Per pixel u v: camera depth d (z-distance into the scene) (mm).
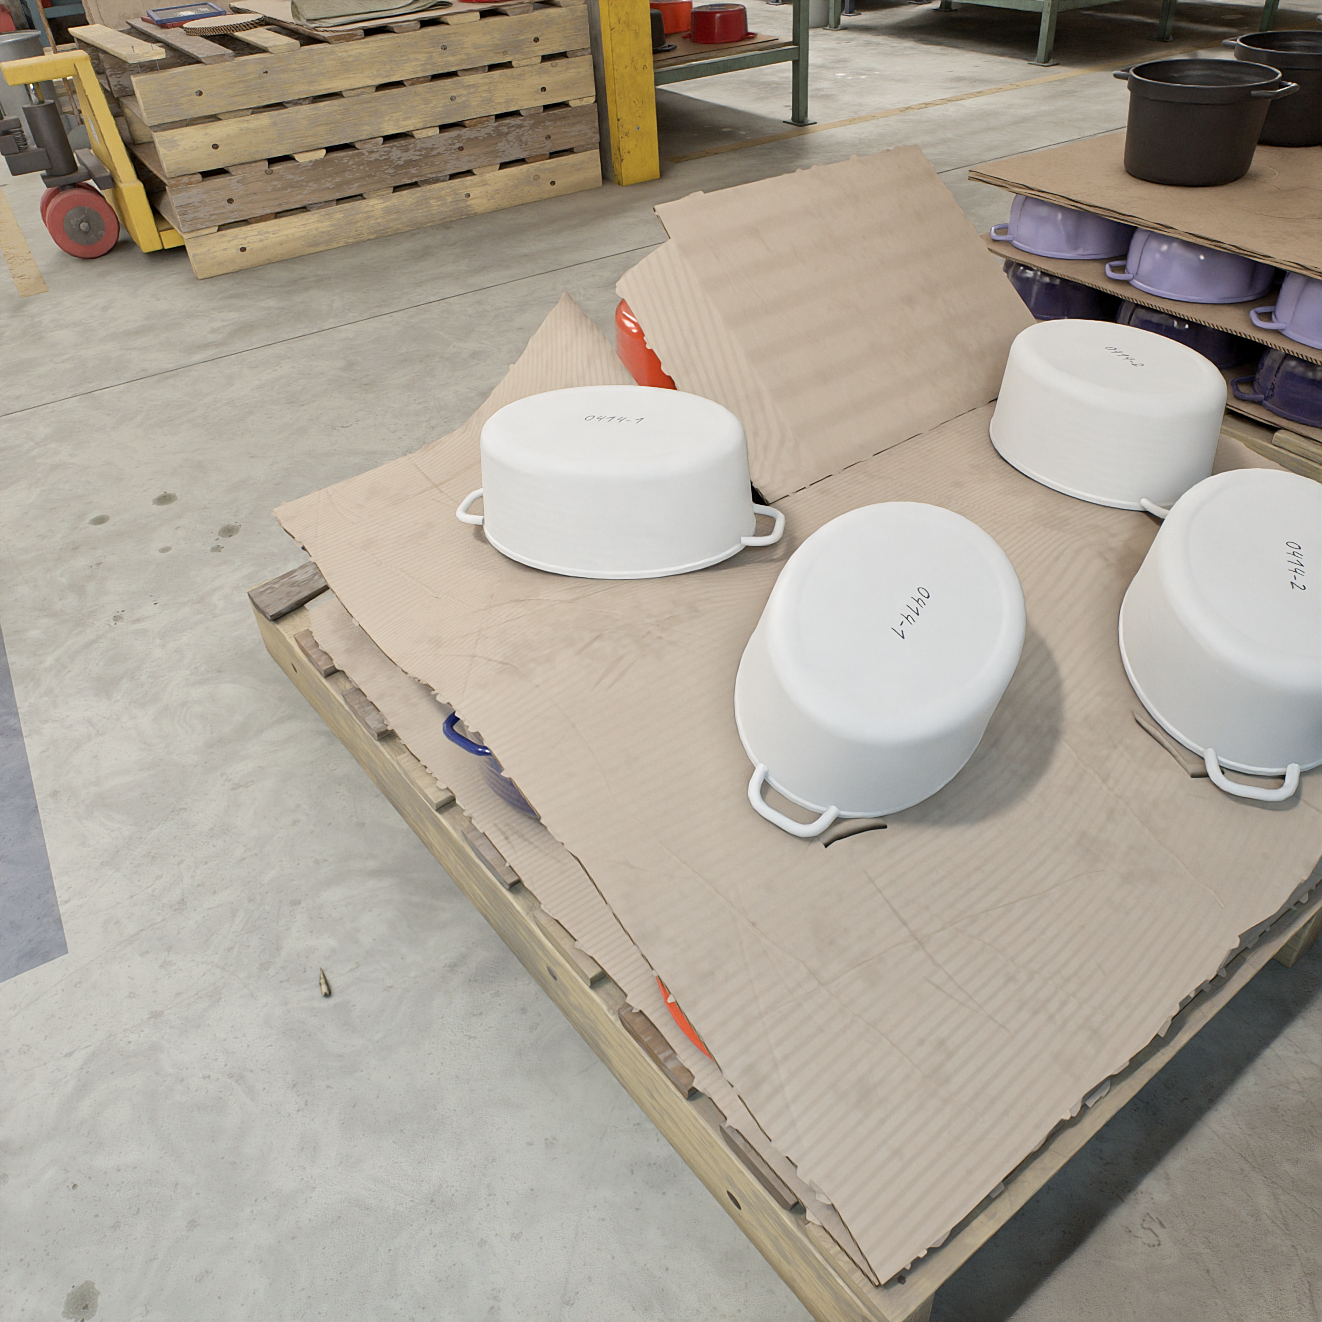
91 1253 873
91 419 2155
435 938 1103
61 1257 871
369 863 1188
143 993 1071
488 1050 999
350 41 2694
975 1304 805
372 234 2961
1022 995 825
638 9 2983
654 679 964
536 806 869
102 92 2806
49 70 2763
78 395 2257
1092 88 3888
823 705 830
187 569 1688
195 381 2271
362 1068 992
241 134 2683
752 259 1323
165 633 1555
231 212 2739
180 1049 1018
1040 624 1045
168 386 2259
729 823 887
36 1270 864
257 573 1666
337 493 1289
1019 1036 804
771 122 3748
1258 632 891
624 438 1062
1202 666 907
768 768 908
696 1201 879
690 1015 788
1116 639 1047
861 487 1232
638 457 1028
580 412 1116
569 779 890
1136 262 1683
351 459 1944
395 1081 980
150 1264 864
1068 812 931
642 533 1044
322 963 1087
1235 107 1619
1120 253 1797
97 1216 897
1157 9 5132
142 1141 947
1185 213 1609
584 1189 892
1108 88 3875
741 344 1274
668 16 3771
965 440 1305
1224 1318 786
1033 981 833
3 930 1143
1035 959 845
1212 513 982
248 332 2474
